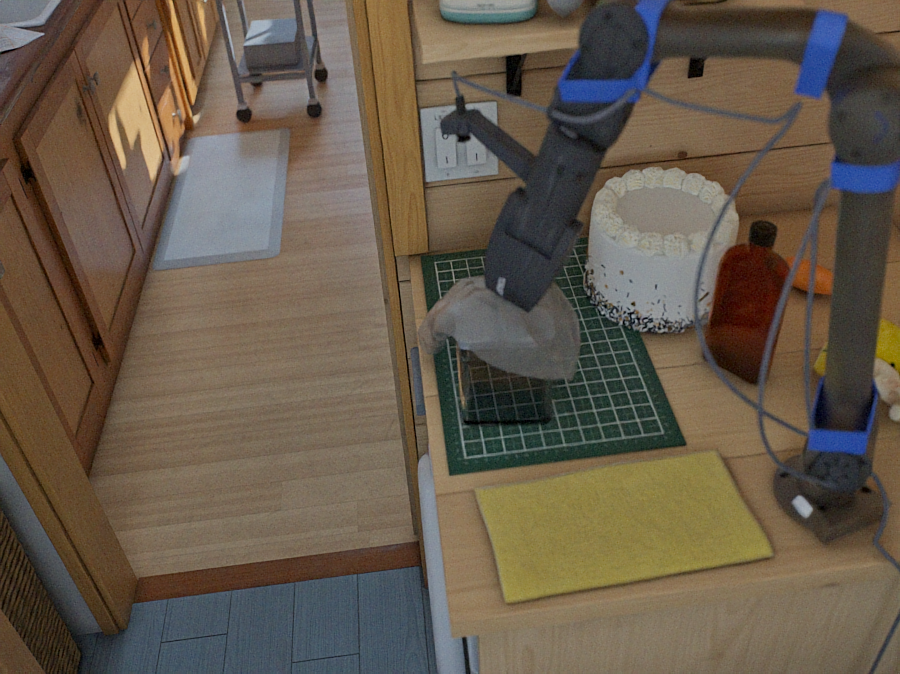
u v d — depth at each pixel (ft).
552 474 3.296
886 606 3.178
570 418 3.501
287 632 6.171
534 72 3.937
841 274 2.533
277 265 9.700
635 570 2.923
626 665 3.235
